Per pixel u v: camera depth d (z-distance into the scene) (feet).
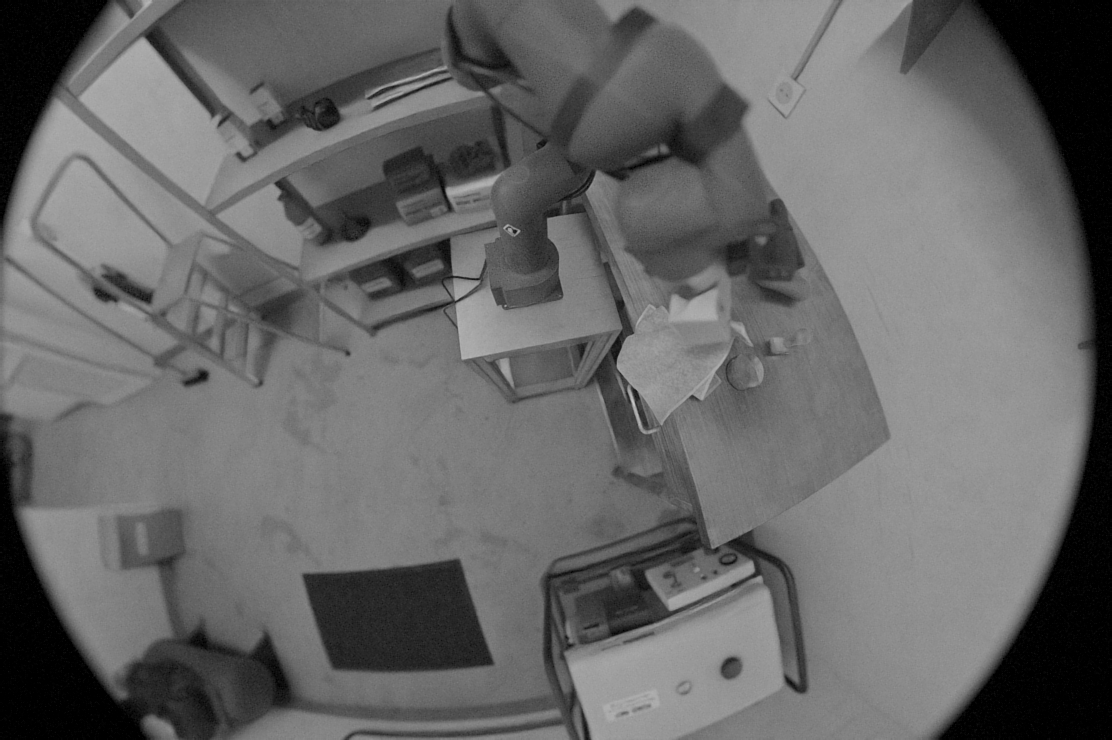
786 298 1.775
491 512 3.949
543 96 0.604
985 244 0.695
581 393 4.410
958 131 0.637
